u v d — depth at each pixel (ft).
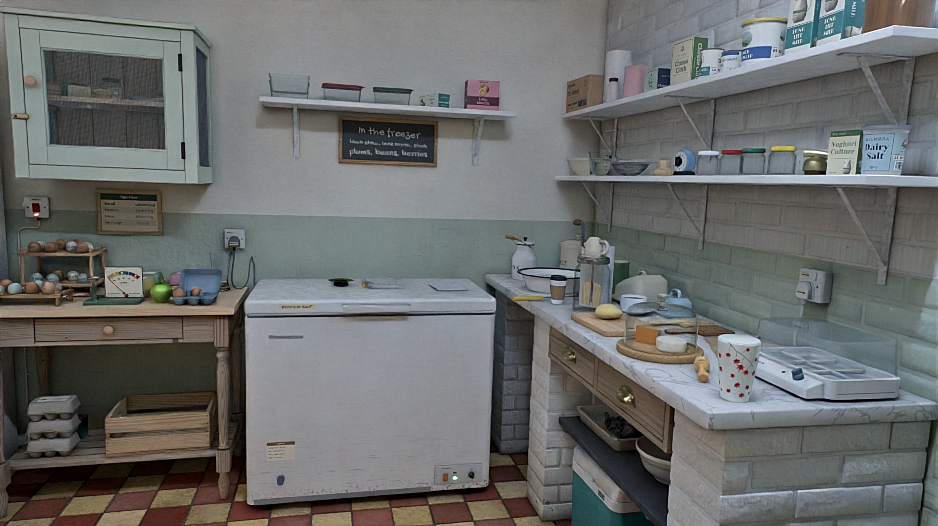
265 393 8.269
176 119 8.385
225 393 8.607
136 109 8.309
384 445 8.706
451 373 8.770
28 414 8.456
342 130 9.952
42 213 9.189
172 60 8.283
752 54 6.193
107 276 8.470
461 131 10.376
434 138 10.260
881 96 5.115
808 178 5.092
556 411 8.303
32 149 8.092
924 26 4.664
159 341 8.342
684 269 8.288
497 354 10.659
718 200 7.604
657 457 6.903
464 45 10.201
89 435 9.352
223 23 9.423
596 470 7.522
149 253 9.630
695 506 4.984
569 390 8.288
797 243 6.334
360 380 8.512
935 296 4.942
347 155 10.019
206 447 8.952
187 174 8.501
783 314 6.519
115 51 8.137
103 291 9.190
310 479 8.551
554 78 10.585
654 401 5.517
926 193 5.017
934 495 4.960
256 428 8.306
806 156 5.646
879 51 4.935
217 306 8.417
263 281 9.473
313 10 9.657
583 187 10.953
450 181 10.448
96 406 9.769
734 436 4.608
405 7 9.932
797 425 4.654
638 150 9.516
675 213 8.511
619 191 10.127
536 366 8.687
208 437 8.930
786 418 4.623
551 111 10.650
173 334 8.366
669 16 8.699
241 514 8.444
